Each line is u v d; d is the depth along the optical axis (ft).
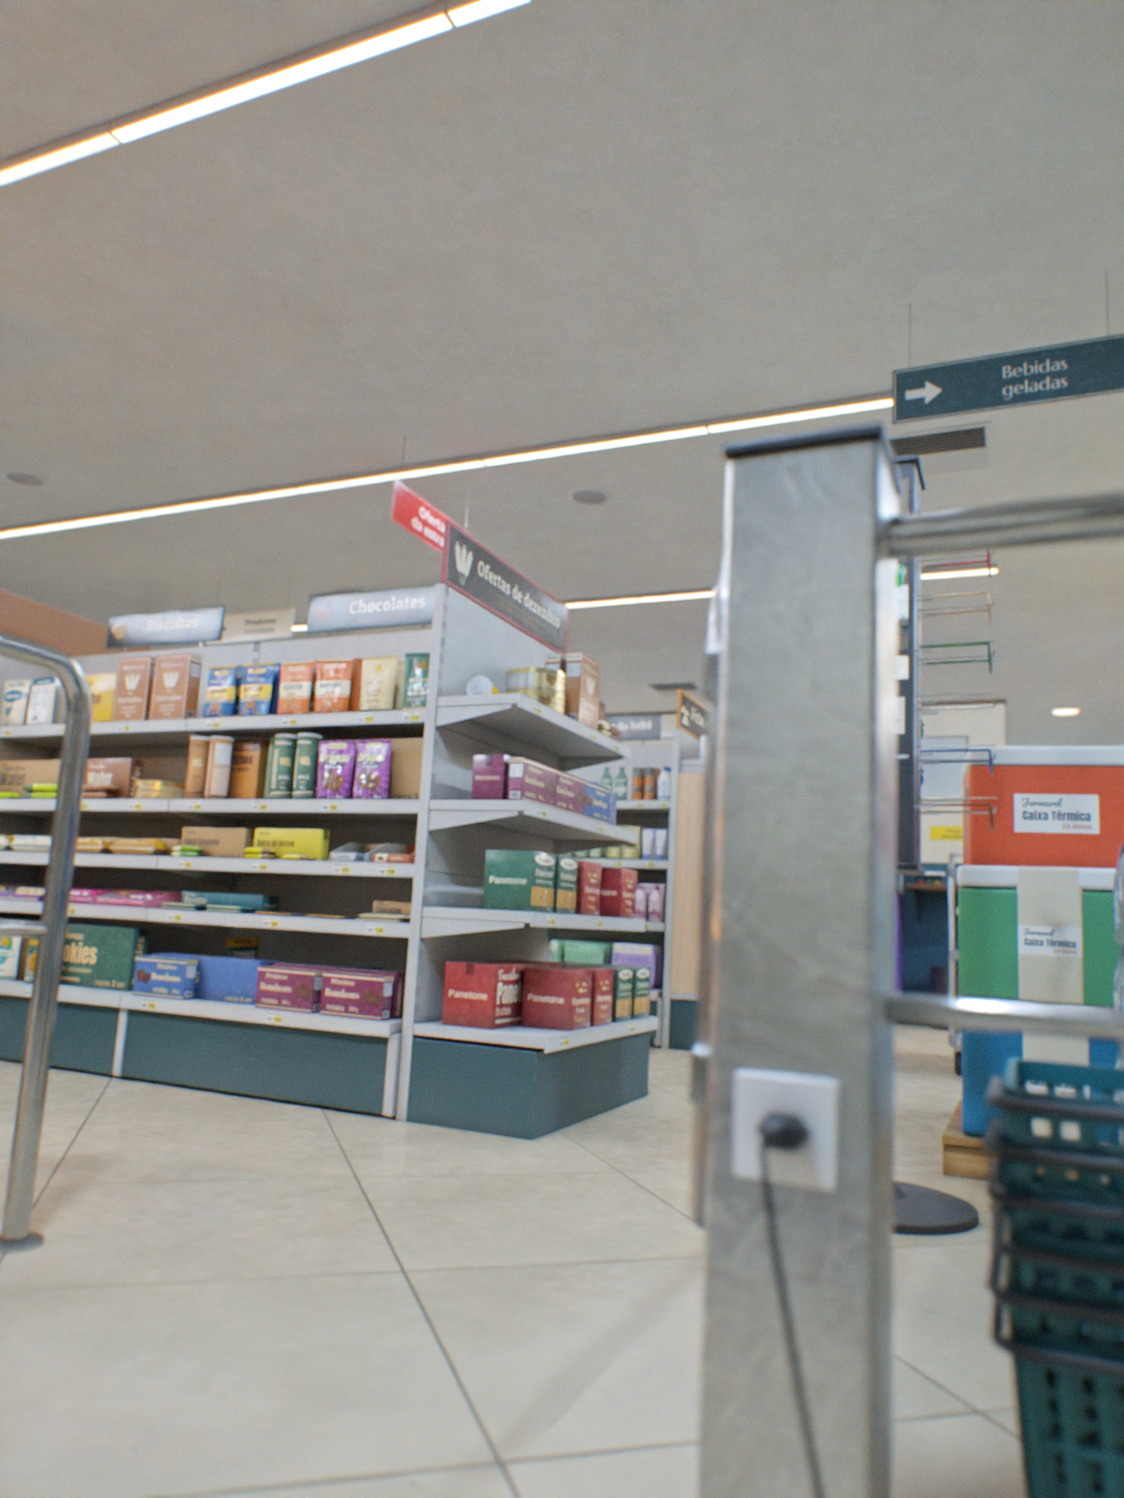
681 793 16.527
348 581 23.018
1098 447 15.045
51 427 16.214
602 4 8.234
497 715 10.149
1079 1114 2.950
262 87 9.087
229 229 11.225
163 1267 5.284
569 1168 7.877
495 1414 3.908
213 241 11.443
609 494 17.552
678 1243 6.153
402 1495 3.331
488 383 14.167
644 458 16.184
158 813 12.142
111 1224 5.934
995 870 8.603
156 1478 3.353
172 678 11.900
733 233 10.853
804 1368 2.726
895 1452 3.782
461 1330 4.684
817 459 3.106
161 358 13.973
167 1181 6.916
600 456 16.196
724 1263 2.850
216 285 12.255
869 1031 2.795
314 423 15.608
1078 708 31.392
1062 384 11.058
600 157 9.878
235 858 11.066
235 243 11.457
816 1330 2.729
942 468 15.862
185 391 14.841
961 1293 5.541
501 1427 3.811
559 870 9.788
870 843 2.871
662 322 12.519
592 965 11.058
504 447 16.064
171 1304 4.805
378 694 10.717
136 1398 3.883
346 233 11.187
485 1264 5.593
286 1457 3.524
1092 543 18.606
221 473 17.604
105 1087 10.244
